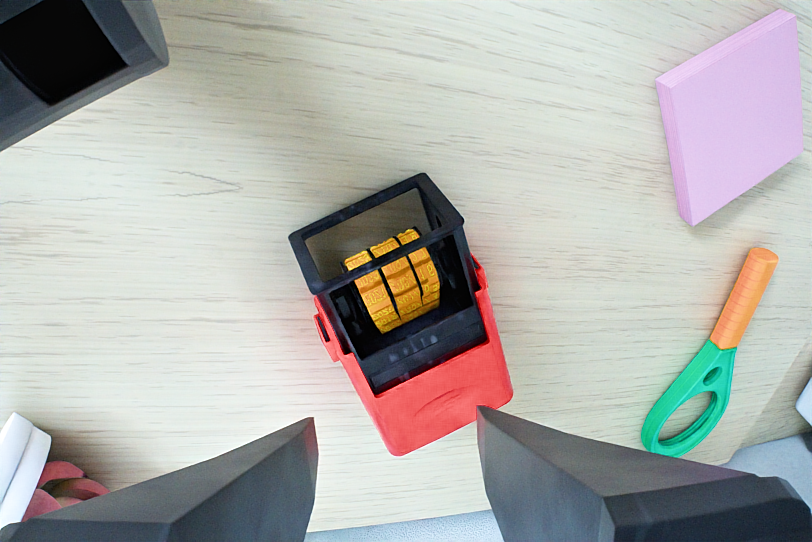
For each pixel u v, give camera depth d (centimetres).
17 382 23.6
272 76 21.0
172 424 27.3
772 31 25.5
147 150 20.9
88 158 20.3
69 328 23.3
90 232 21.6
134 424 26.6
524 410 34.7
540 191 27.2
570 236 29.1
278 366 27.5
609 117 26.4
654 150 28.1
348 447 31.7
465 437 34.2
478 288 23.8
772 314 38.9
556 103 25.2
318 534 38.1
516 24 22.8
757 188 32.0
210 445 28.7
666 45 25.4
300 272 25.4
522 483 11.6
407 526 40.3
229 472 10.7
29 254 21.2
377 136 23.5
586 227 29.2
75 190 20.7
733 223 32.7
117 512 8.6
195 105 20.7
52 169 20.0
